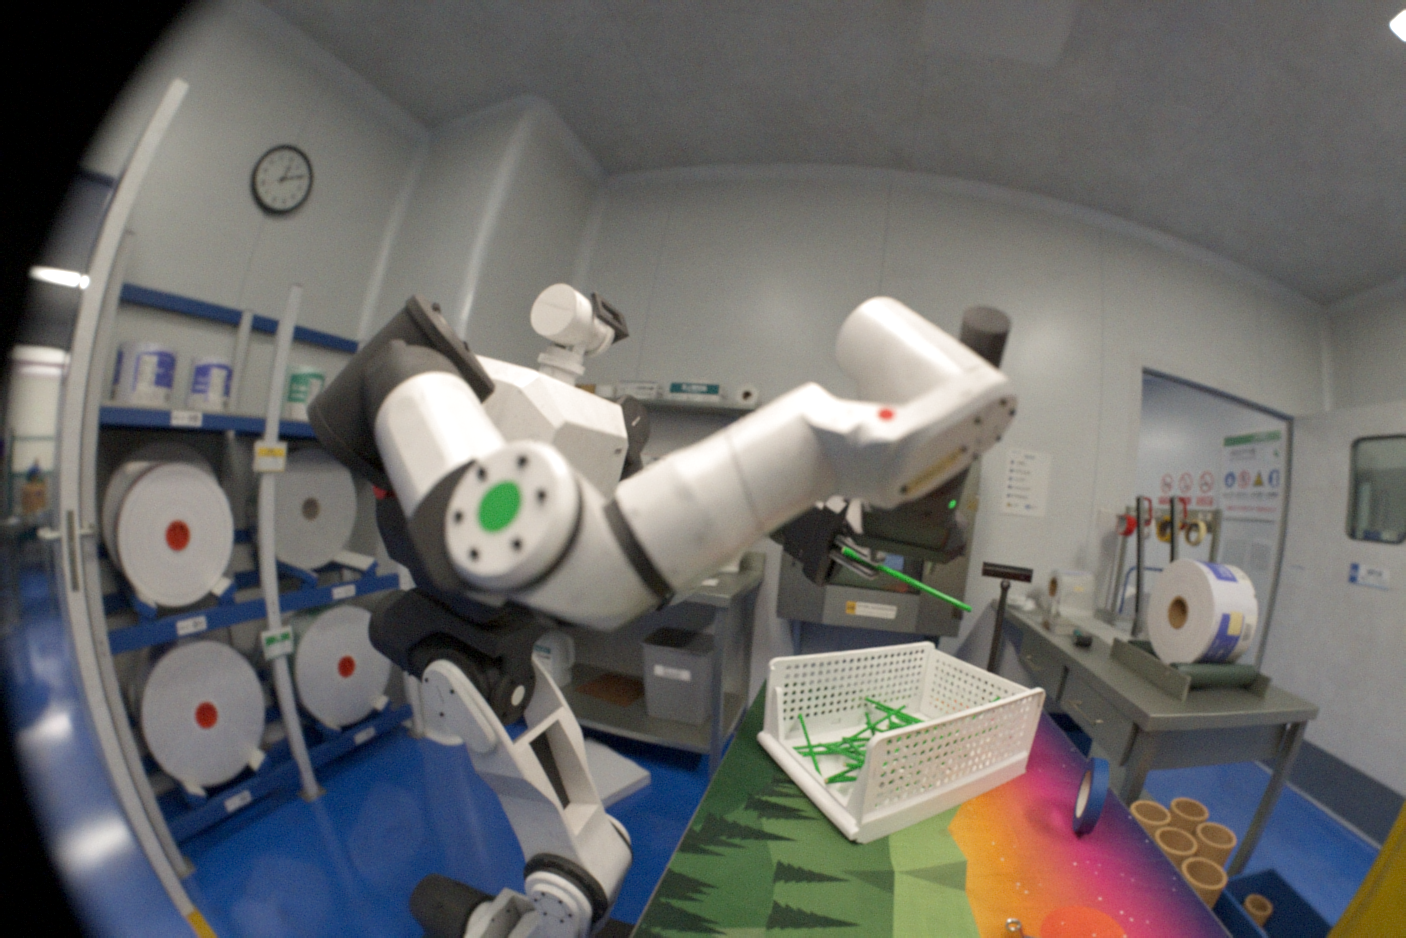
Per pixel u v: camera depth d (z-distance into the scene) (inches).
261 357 35.74
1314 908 24.22
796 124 64.15
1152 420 162.94
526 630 21.48
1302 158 36.39
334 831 32.89
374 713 60.66
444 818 44.82
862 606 74.44
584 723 67.40
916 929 16.90
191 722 19.99
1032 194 74.70
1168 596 44.66
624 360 83.84
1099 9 29.04
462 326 56.01
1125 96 42.55
